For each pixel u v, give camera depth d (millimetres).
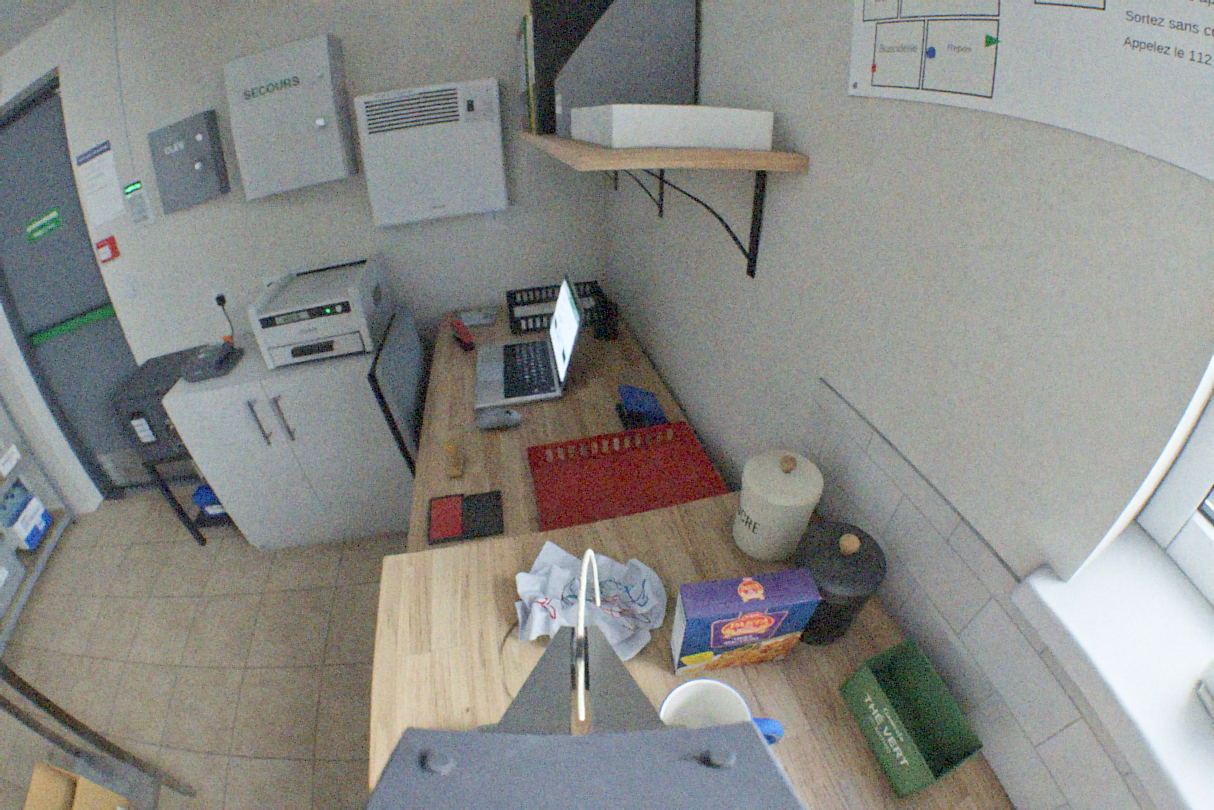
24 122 716
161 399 1191
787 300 648
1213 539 201
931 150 348
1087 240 224
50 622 995
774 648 436
